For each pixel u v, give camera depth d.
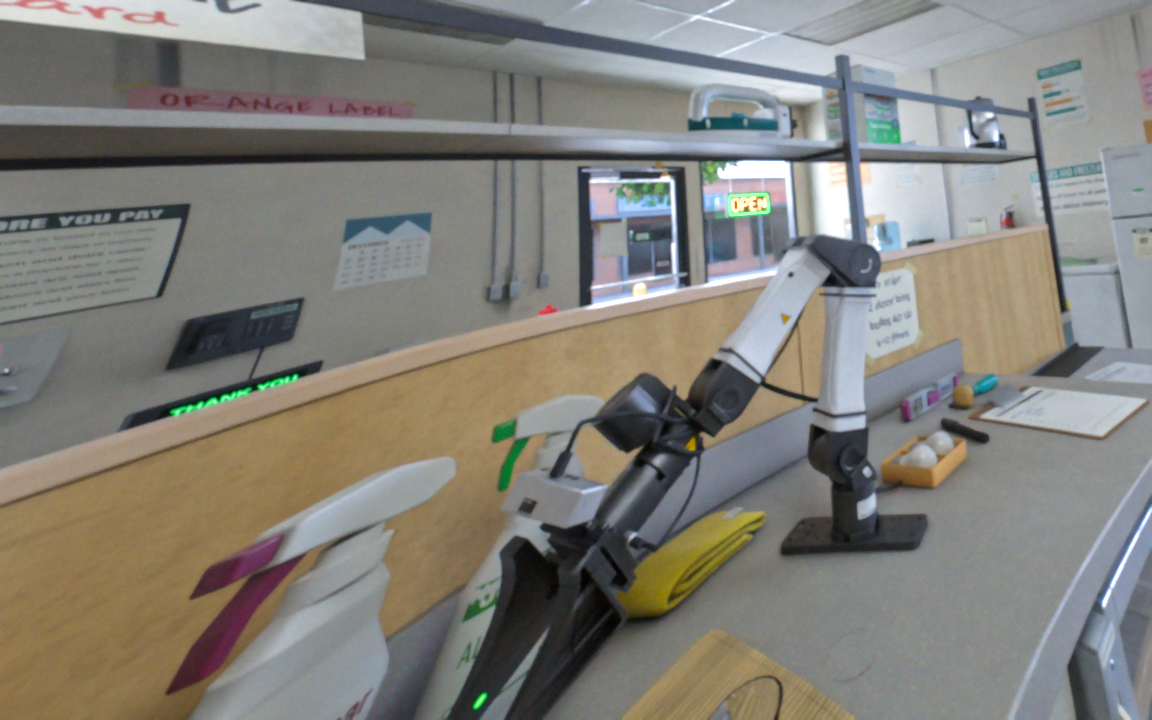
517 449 0.765
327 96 4.095
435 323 4.211
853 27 4.581
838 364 0.876
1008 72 5.583
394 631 0.799
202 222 3.806
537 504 0.629
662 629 0.779
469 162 4.451
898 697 0.617
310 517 0.644
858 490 0.852
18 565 0.698
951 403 1.381
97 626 0.714
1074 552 0.774
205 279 3.788
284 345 3.881
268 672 0.645
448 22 0.944
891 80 1.880
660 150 1.310
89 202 3.697
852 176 1.589
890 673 0.640
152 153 0.923
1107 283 4.312
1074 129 5.182
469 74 4.554
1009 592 0.716
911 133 6.191
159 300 3.731
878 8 4.244
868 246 0.919
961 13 4.530
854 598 0.743
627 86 5.437
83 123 0.793
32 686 0.706
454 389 0.821
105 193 3.716
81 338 3.651
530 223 4.658
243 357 3.820
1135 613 1.205
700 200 5.839
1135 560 1.028
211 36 2.538
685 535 0.896
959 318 1.741
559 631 0.624
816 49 4.994
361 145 0.967
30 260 3.624
